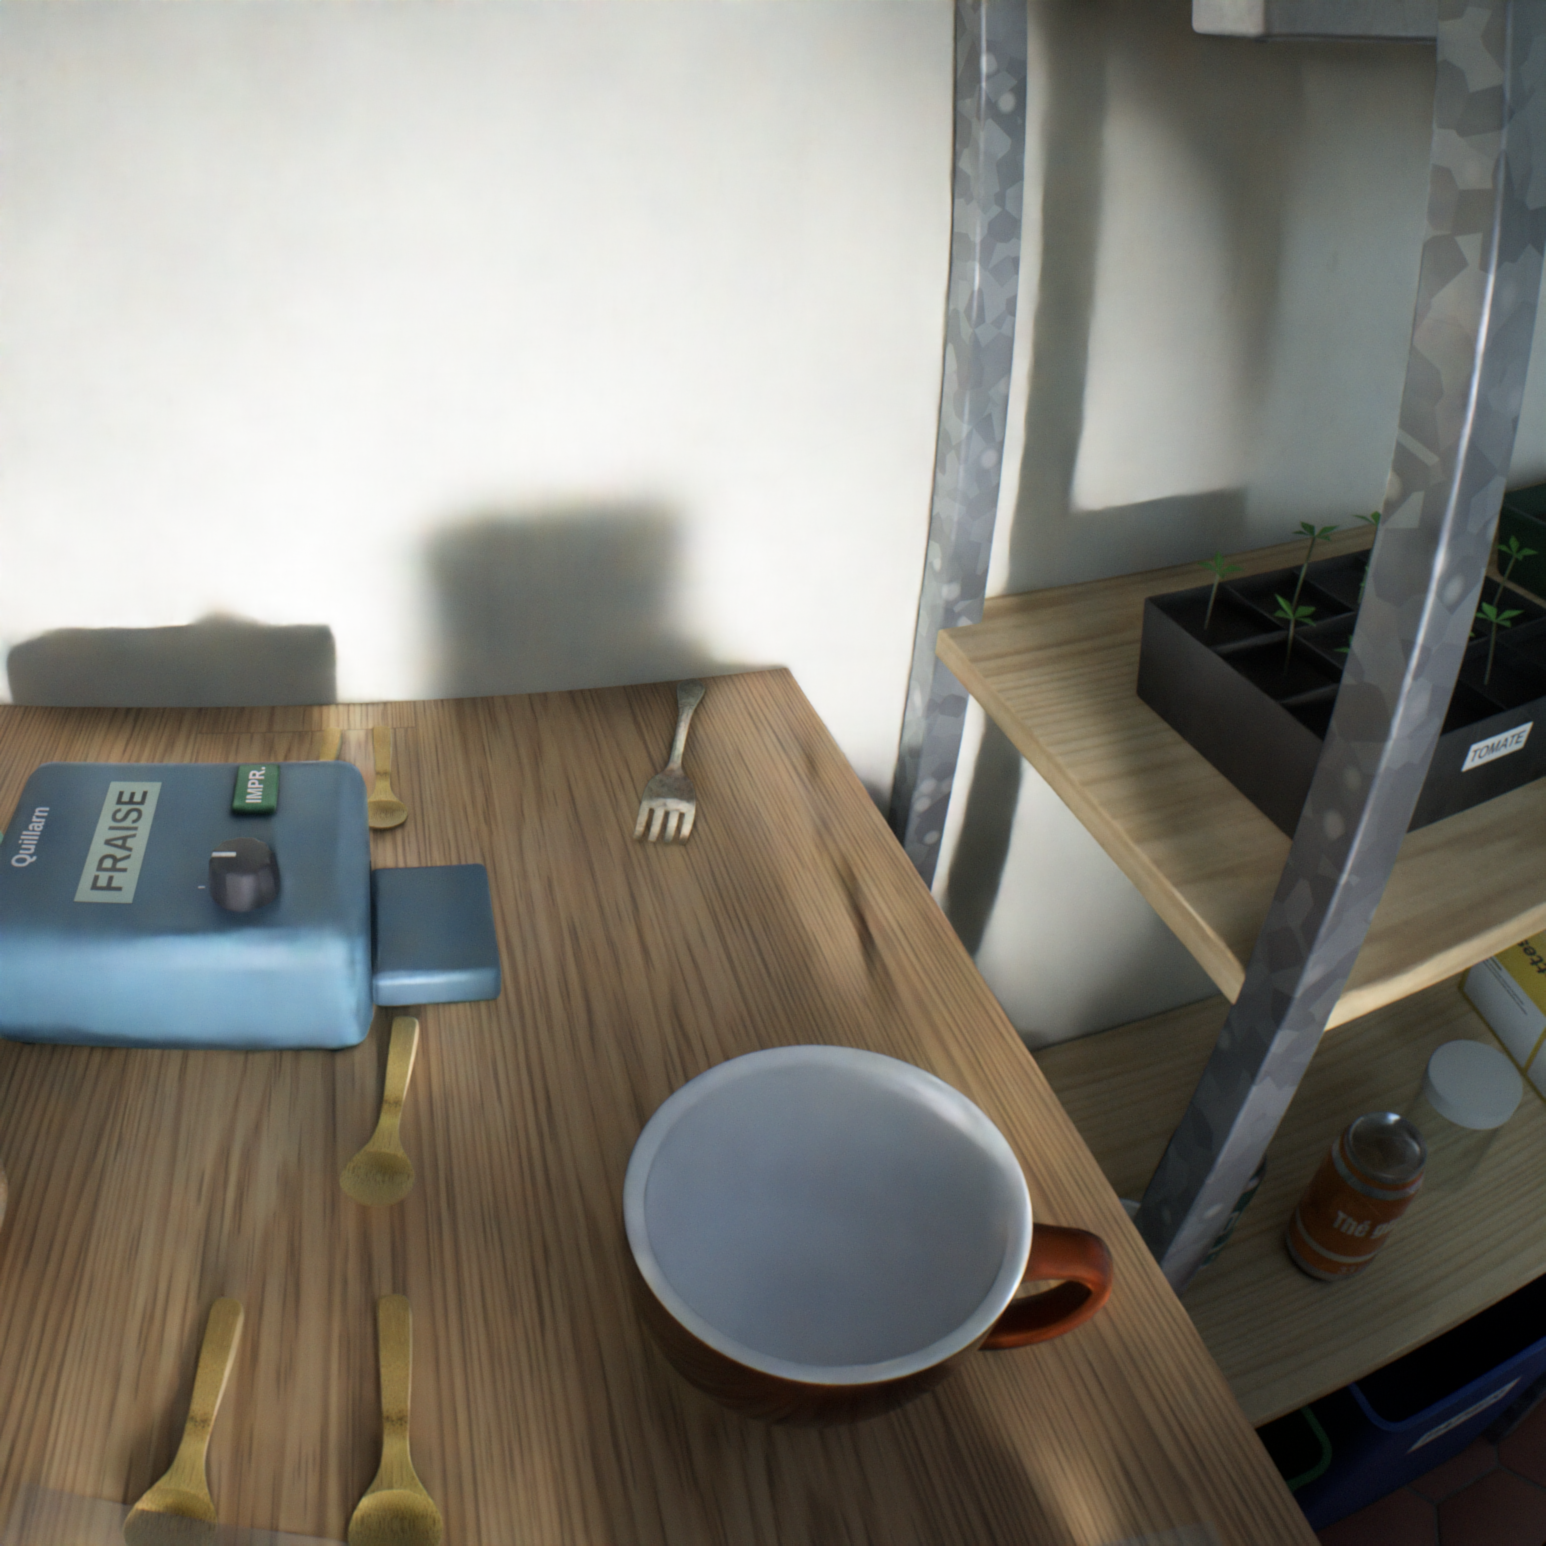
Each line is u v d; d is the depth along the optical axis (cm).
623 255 57.8
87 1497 20.1
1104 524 61.0
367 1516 19.6
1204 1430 17.3
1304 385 59.8
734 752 54.5
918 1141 26.4
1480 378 24.0
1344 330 59.2
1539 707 33.3
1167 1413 18.2
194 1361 24.6
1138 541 61.3
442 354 58.6
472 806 52.1
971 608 58.3
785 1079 28.6
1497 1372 38.7
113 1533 19.1
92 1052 37.1
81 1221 29.5
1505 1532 35.6
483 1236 29.0
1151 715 47.2
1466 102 24.2
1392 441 60.7
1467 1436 43.6
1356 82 56.5
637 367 58.8
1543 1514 34.9
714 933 42.0
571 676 61.9
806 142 56.9
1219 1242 45.2
